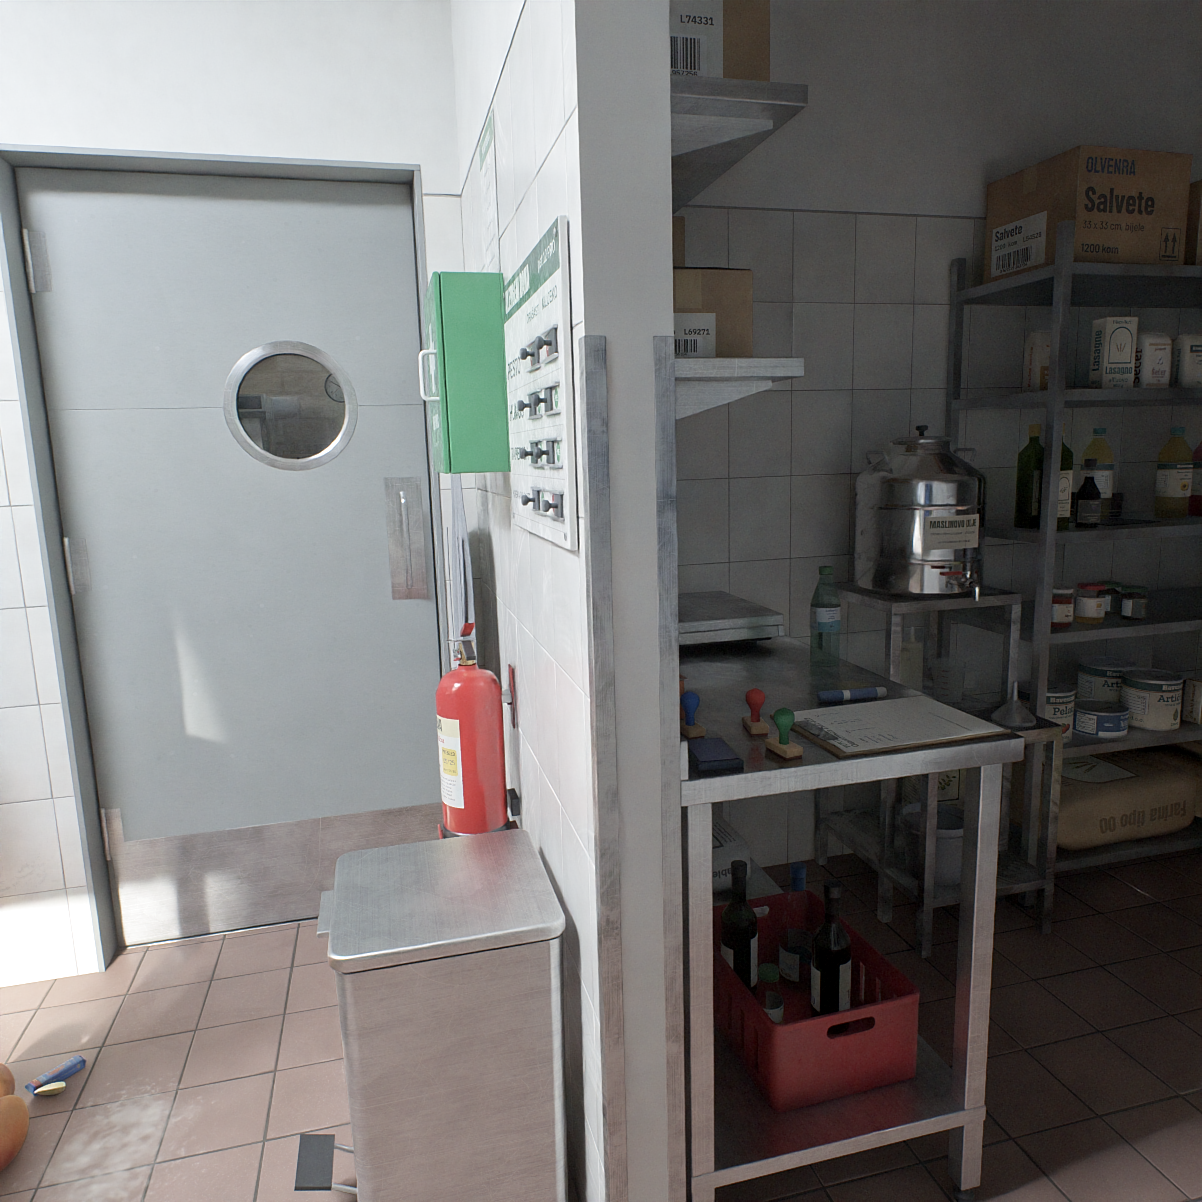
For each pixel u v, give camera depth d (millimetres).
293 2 2072
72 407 2181
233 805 2435
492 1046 1370
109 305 2166
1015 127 2593
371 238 2293
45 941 2268
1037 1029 1980
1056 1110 1739
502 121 1546
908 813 2433
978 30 2516
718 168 1648
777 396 2539
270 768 2445
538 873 1519
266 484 2324
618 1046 1250
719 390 1462
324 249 2269
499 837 1667
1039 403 2362
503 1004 1362
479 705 1820
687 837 1274
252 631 2374
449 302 1622
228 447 2286
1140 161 2256
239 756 2418
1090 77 2629
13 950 2252
